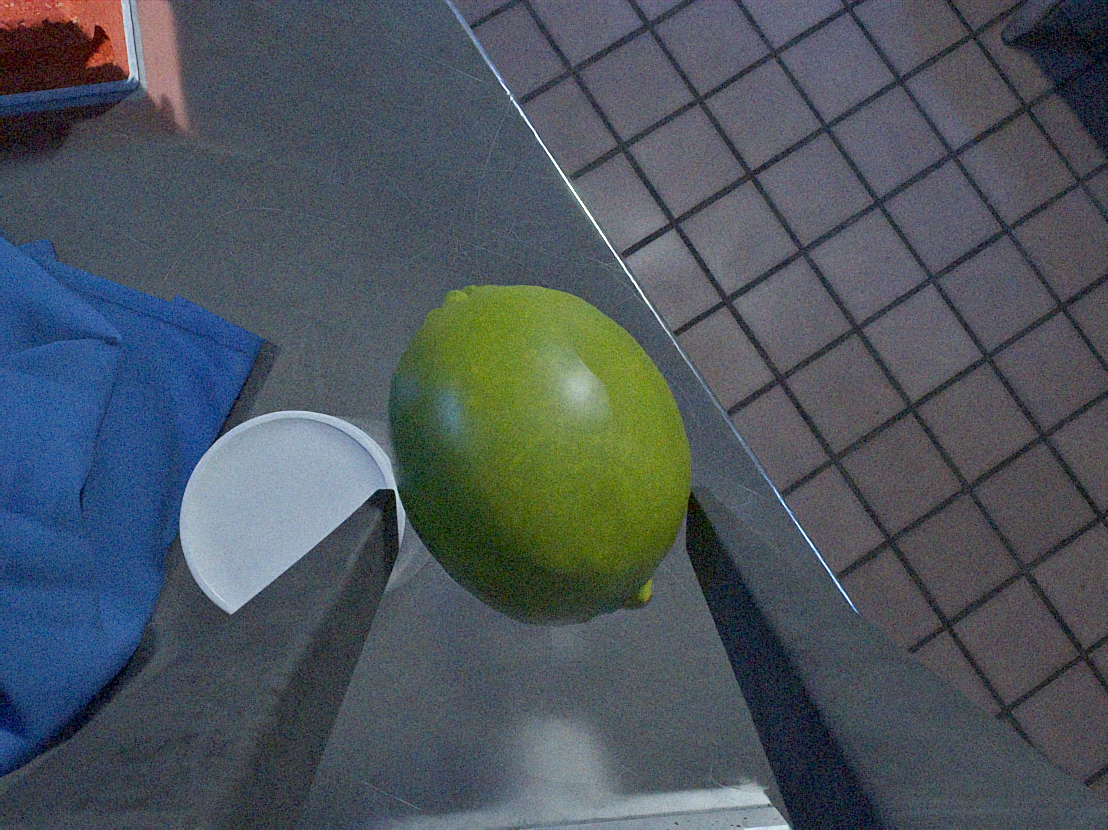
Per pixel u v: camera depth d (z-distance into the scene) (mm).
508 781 284
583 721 288
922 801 67
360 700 286
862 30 1293
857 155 1268
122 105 307
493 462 118
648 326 305
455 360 126
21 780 70
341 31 313
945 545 1204
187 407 288
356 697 286
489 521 120
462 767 284
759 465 301
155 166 304
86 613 264
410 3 315
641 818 285
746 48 1281
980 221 1263
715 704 290
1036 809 66
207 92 308
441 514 126
